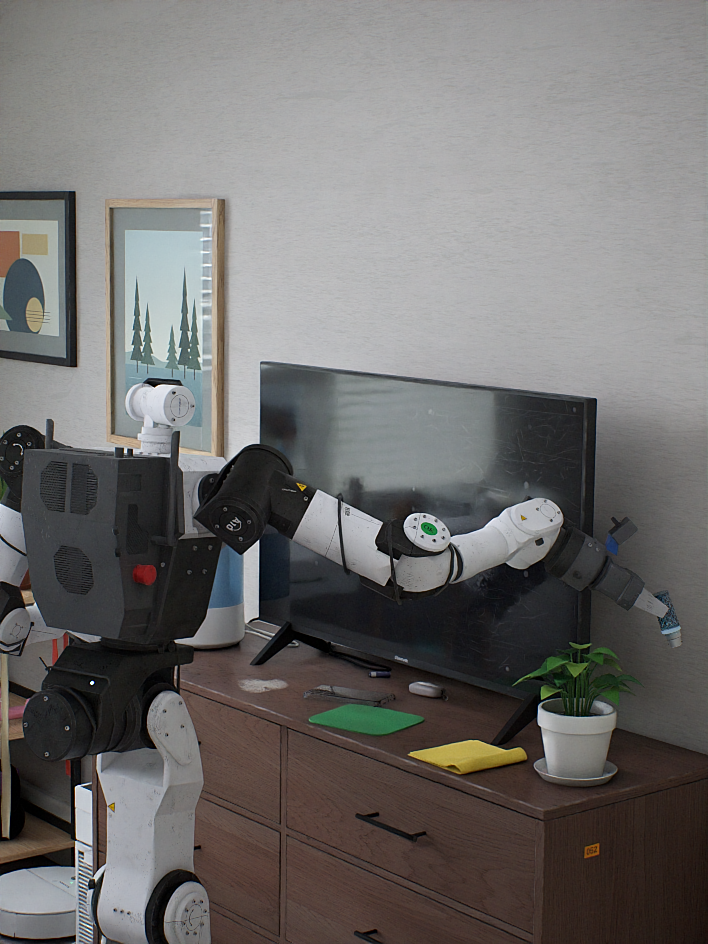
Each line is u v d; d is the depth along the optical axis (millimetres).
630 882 3118
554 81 3484
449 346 3770
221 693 3671
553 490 3301
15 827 5029
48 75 4936
